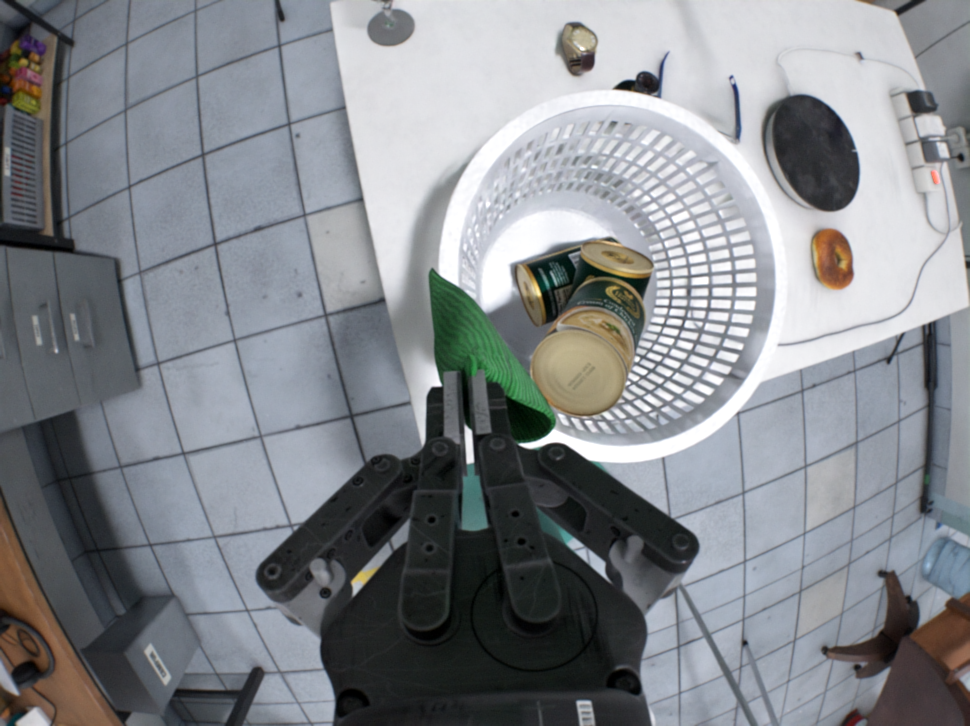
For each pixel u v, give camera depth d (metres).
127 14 1.111
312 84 1.231
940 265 0.679
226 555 1.369
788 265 0.645
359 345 1.334
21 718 0.560
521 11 0.570
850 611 1.651
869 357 1.494
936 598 1.753
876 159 0.641
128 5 1.105
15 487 1.056
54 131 1.138
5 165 0.863
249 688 1.294
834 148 0.591
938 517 1.561
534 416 0.224
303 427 1.345
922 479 1.607
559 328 0.374
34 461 1.183
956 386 1.425
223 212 1.253
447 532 0.121
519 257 0.607
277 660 1.427
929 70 1.111
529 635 0.102
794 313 0.655
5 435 1.063
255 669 1.404
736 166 0.348
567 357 0.375
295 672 1.439
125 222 1.220
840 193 0.600
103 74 1.136
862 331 0.672
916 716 0.992
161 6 1.127
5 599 0.582
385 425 1.365
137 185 1.210
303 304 1.307
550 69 0.584
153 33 1.140
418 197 0.592
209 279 1.272
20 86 0.888
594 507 0.134
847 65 0.617
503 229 0.598
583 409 0.393
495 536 0.125
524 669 0.096
